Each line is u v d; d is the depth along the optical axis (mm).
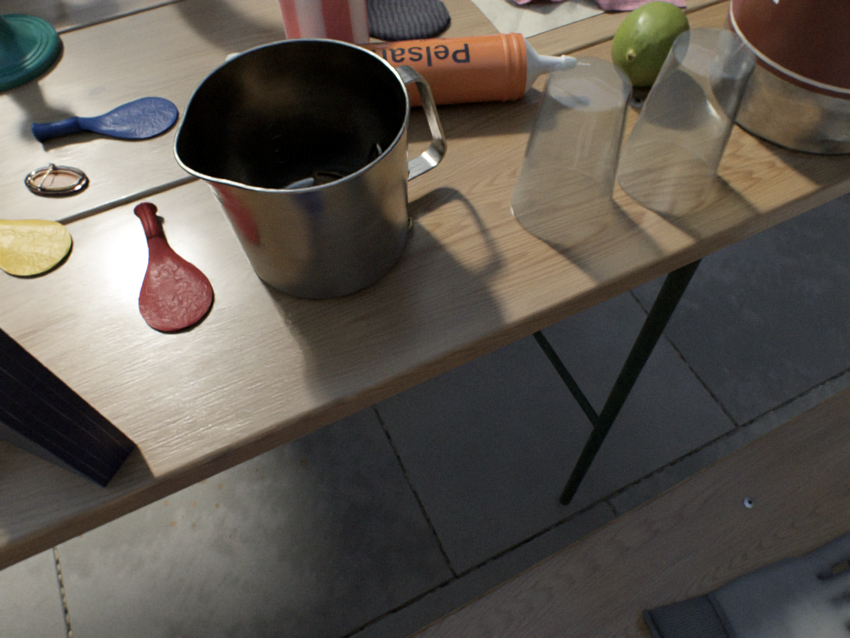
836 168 477
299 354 398
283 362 395
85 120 498
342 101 420
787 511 639
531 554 1068
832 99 438
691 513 639
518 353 1270
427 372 405
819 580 591
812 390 1225
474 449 1166
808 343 1276
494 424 1192
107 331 408
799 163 480
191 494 1128
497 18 578
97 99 526
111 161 488
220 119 390
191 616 1024
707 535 628
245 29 574
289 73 403
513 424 1191
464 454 1161
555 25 571
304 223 344
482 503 1114
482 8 586
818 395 1216
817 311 1315
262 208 335
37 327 410
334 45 386
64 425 306
